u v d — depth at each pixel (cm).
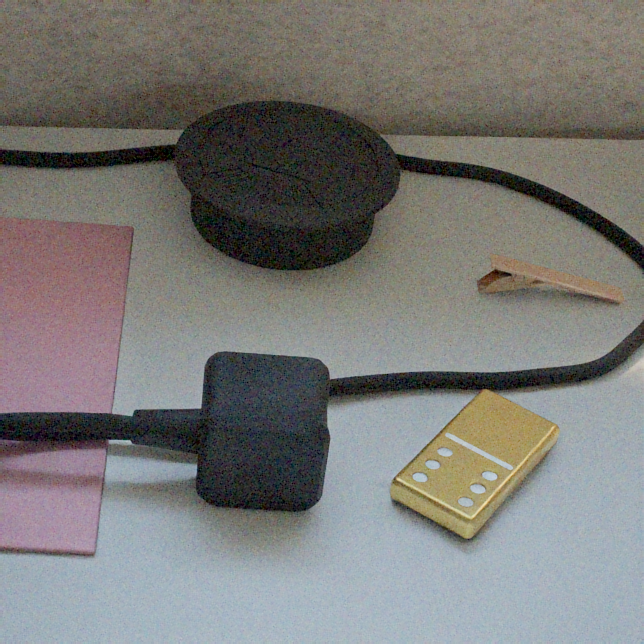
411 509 43.1
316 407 41.5
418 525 42.7
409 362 47.9
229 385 41.7
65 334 46.9
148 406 45.2
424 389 47.0
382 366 47.6
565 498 44.1
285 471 41.4
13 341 46.4
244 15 57.5
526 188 55.3
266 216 49.0
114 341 46.9
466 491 42.7
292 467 41.3
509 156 57.4
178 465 43.5
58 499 41.8
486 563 41.9
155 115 59.6
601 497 44.3
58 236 50.6
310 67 59.1
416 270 51.5
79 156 53.7
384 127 61.1
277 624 39.6
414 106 60.7
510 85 60.7
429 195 54.9
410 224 53.5
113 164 54.2
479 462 43.6
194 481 43.1
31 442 43.3
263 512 42.5
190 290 49.5
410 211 54.0
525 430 44.8
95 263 49.7
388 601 40.5
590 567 42.2
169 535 41.5
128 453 43.6
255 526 42.0
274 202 49.6
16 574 39.9
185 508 42.3
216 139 52.0
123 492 42.5
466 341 49.0
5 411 44.1
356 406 46.1
